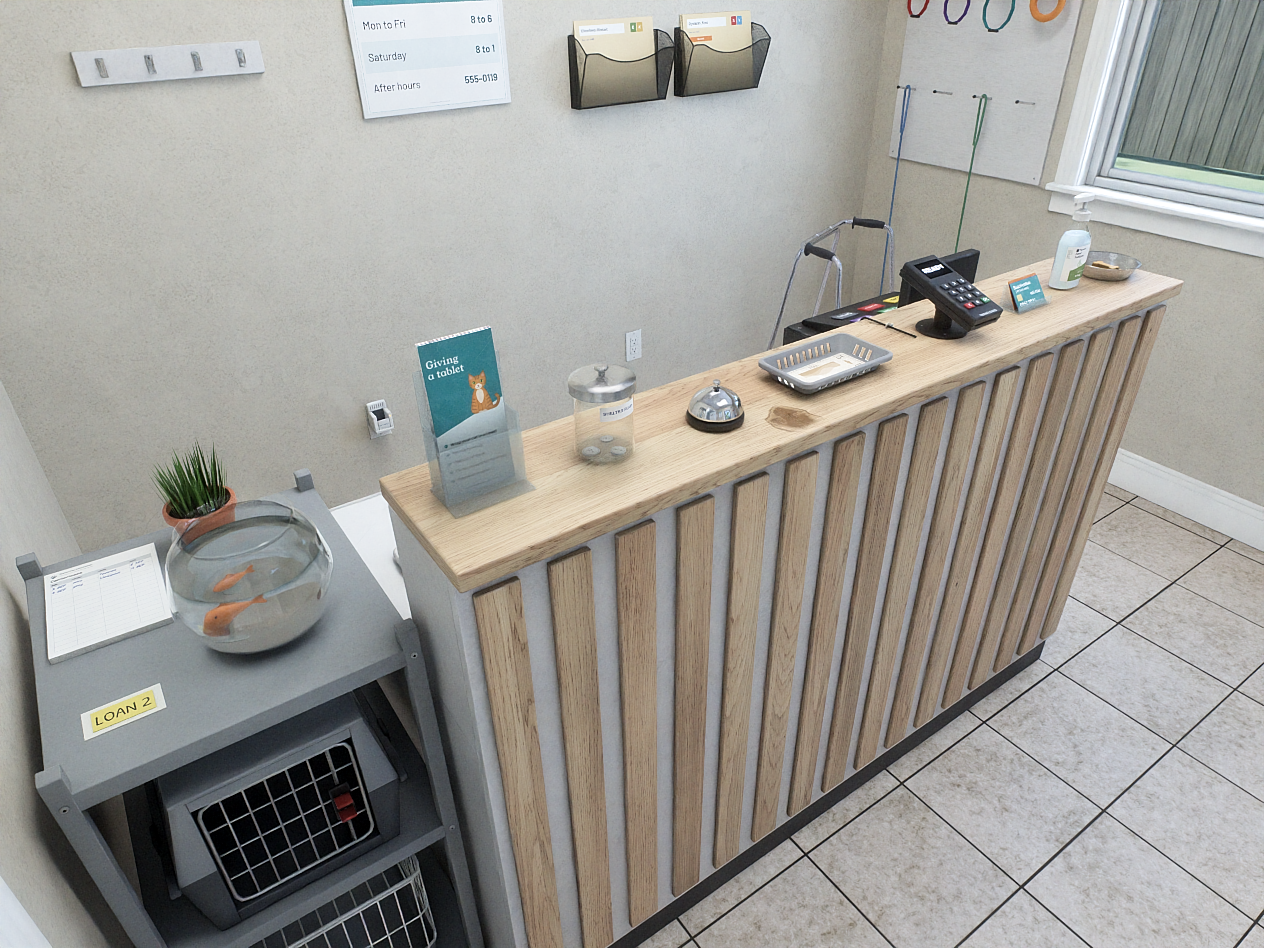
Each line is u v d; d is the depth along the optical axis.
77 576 1.243
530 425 3.011
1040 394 1.542
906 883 1.720
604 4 2.488
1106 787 1.908
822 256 2.724
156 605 1.184
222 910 1.152
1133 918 1.649
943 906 1.677
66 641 1.124
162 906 1.209
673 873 1.542
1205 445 2.688
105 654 1.115
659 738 1.326
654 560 1.109
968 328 1.385
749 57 2.771
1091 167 2.746
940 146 3.116
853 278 3.690
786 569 1.303
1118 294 1.613
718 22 2.725
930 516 1.526
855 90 3.214
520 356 2.858
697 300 3.214
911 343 1.430
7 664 1.093
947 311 1.409
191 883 1.100
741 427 1.186
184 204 2.086
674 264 3.072
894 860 1.764
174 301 2.168
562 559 1.014
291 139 2.161
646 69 2.574
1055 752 1.993
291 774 1.391
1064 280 1.622
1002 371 1.444
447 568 0.938
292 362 2.414
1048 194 2.850
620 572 1.081
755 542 1.224
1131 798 1.882
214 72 1.989
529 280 2.749
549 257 2.755
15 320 1.988
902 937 1.626
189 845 1.072
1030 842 1.794
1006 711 2.103
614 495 1.042
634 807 1.350
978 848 1.785
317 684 1.062
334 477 2.651
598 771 1.247
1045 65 2.710
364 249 2.393
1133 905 1.672
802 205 3.317
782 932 1.638
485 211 2.555
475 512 1.016
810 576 1.376
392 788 1.240
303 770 1.397
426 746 1.215
